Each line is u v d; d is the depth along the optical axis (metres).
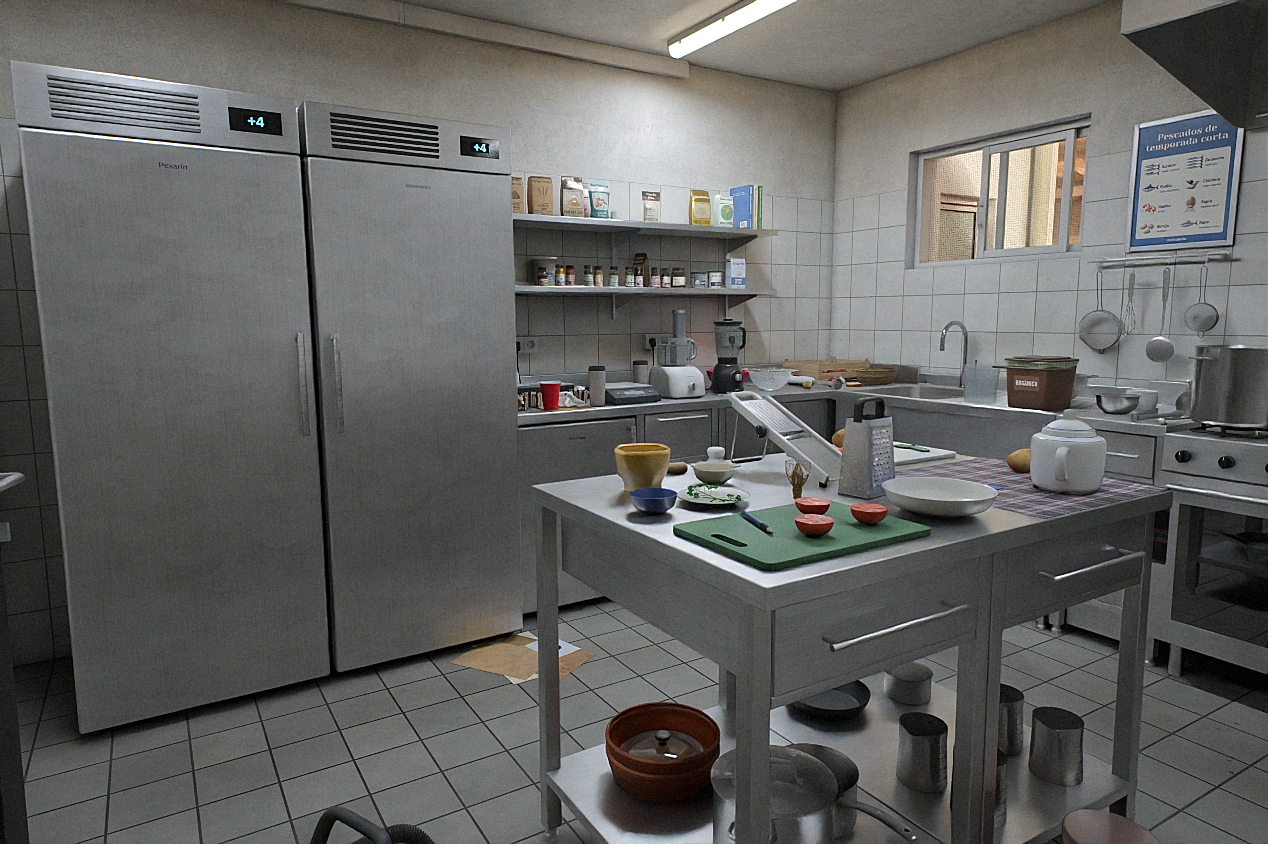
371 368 2.779
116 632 2.464
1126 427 2.925
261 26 3.223
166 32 3.061
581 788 1.884
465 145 2.874
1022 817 1.778
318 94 3.358
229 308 2.529
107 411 2.390
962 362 4.281
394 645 2.928
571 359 4.117
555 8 3.524
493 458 3.056
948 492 1.701
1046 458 1.782
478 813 2.100
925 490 1.717
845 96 4.841
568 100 3.956
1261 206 3.124
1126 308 3.501
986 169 4.182
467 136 2.875
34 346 2.950
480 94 3.720
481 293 2.961
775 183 4.711
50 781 2.280
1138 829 1.638
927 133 4.368
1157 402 3.256
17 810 1.467
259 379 2.596
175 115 2.403
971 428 3.474
